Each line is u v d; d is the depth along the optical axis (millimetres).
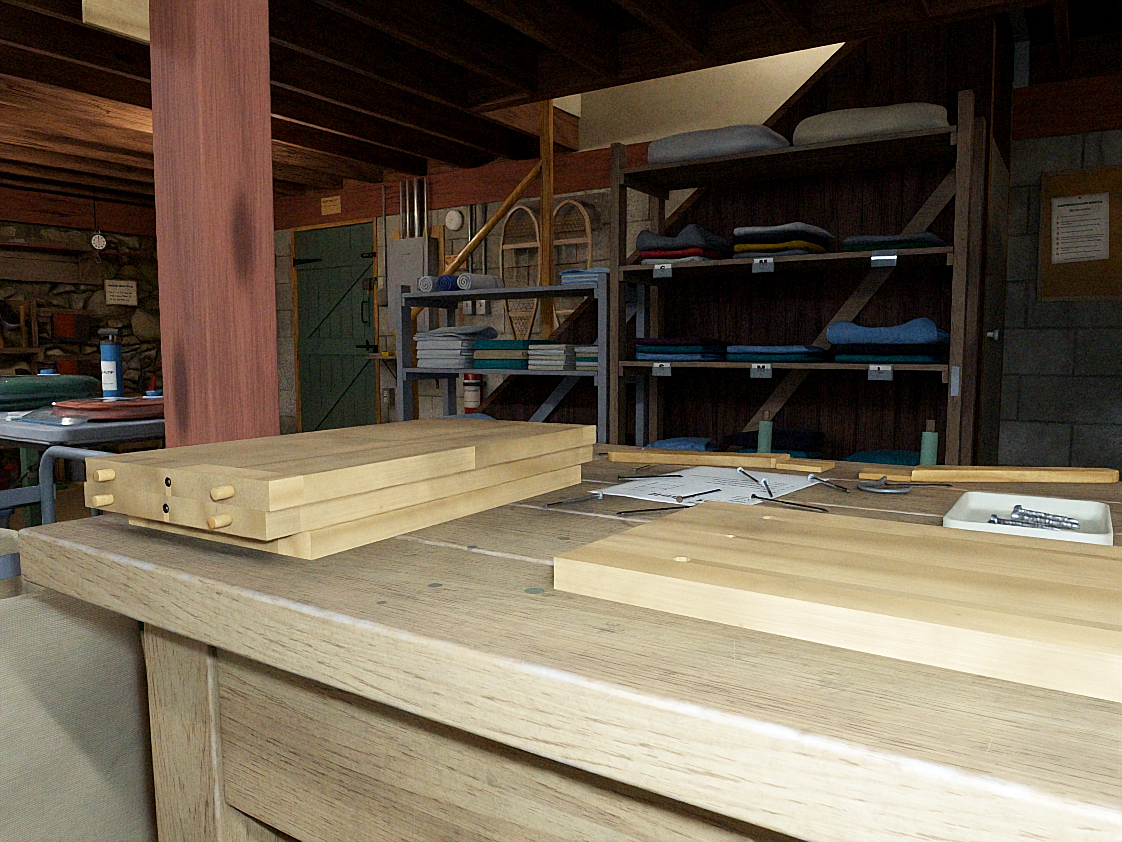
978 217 2691
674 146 2944
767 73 4011
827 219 3043
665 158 2973
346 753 506
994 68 2775
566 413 3753
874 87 2912
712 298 3319
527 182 3792
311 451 613
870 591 378
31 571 582
